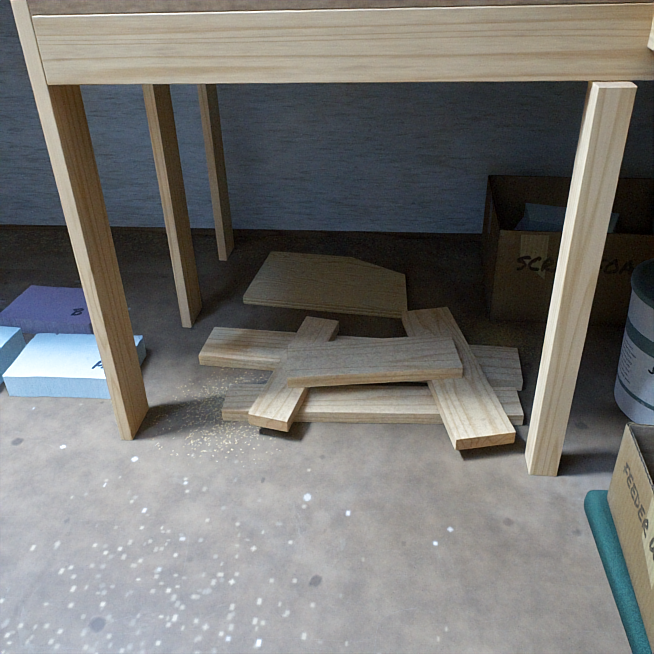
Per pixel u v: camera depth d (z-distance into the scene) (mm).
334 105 1336
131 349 911
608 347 1082
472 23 597
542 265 1092
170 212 1062
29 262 1426
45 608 701
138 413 943
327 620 678
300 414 939
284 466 871
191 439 922
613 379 1008
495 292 1132
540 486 826
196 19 623
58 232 1561
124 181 1479
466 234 1444
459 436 853
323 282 1271
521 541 755
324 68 632
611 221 1155
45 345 1070
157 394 1013
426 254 1397
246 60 637
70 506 823
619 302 1106
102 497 834
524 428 919
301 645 656
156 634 671
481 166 1365
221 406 983
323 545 760
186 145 1418
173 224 1072
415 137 1350
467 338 1118
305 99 1337
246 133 1388
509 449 885
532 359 1060
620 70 602
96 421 962
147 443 918
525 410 952
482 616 677
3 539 782
